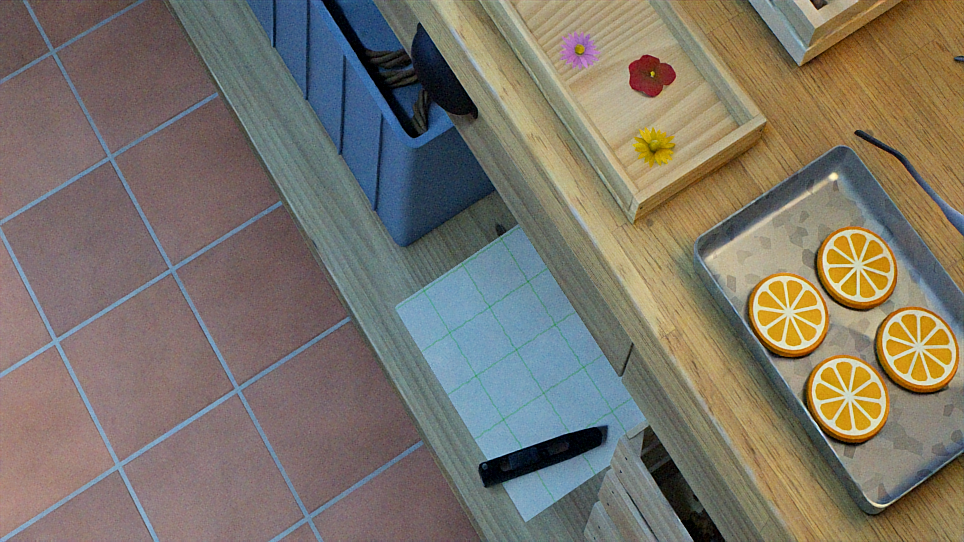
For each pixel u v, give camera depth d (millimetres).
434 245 1972
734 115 1221
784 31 1235
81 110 2310
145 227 2233
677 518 1588
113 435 2116
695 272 1181
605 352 1340
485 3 1270
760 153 1217
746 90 1239
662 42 1252
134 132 2293
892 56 1246
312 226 1988
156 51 2345
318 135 2038
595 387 1891
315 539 2051
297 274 2197
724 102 1227
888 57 1246
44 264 2217
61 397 2139
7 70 2341
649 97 1234
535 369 1903
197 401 2130
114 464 2101
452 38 1275
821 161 1188
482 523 1833
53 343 2172
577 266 1321
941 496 1108
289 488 2080
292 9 1961
